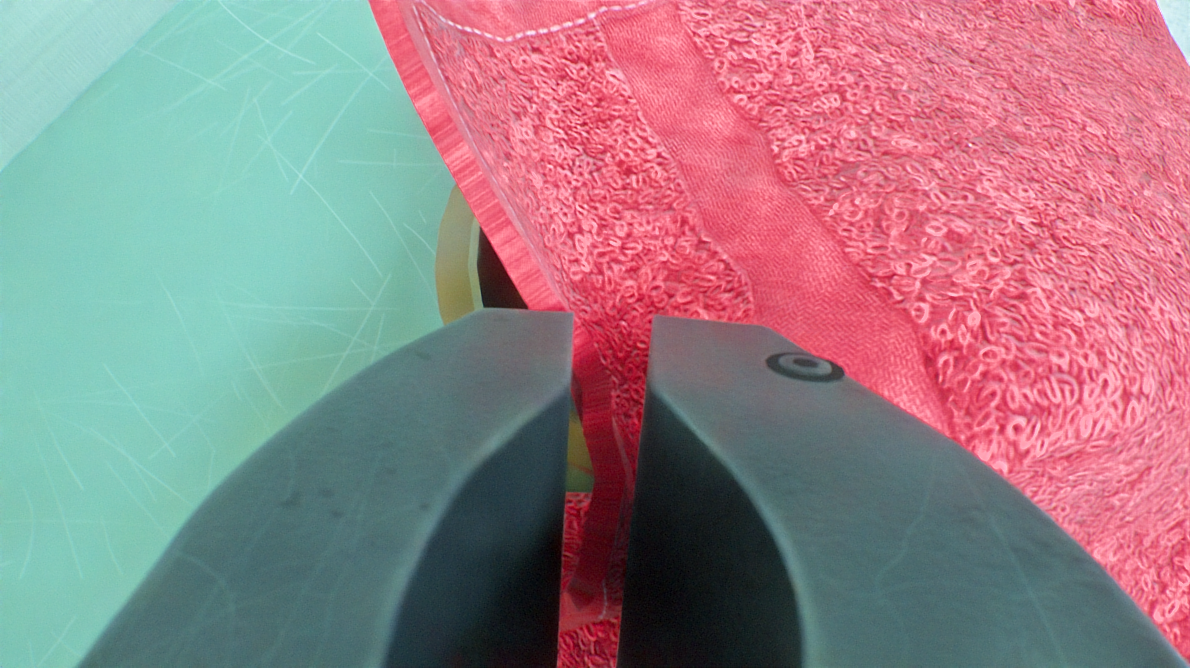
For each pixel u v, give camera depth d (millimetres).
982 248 123
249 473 60
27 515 191
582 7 161
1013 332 113
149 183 228
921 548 56
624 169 147
